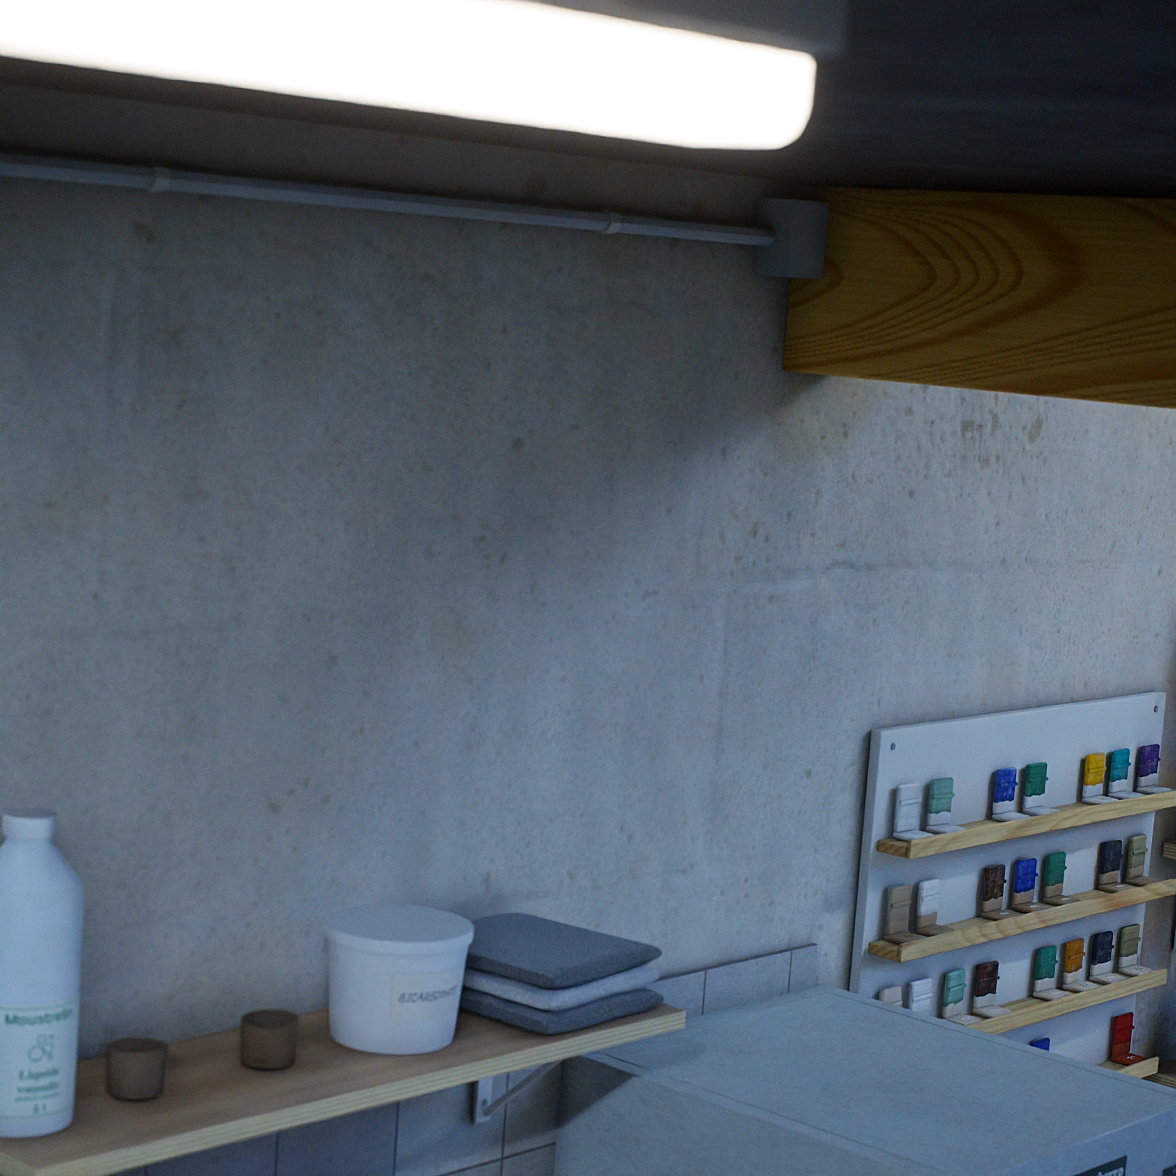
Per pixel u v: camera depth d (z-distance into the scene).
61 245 2.060
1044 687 3.228
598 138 2.157
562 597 2.549
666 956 2.744
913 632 3.005
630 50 0.858
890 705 2.989
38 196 2.038
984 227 2.574
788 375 2.764
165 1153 1.989
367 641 2.362
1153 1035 3.555
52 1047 1.965
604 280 2.532
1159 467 3.360
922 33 1.132
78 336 2.084
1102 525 3.274
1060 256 2.515
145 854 2.204
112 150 2.085
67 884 1.965
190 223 2.151
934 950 3.003
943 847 2.988
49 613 2.098
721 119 0.903
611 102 0.861
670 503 2.652
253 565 2.249
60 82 1.929
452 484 2.417
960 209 2.593
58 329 2.068
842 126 1.784
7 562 2.061
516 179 2.423
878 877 2.983
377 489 2.347
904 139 1.877
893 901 2.992
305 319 2.258
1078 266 2.502
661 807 2.705
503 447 2.460
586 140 2.201
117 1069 2.063
